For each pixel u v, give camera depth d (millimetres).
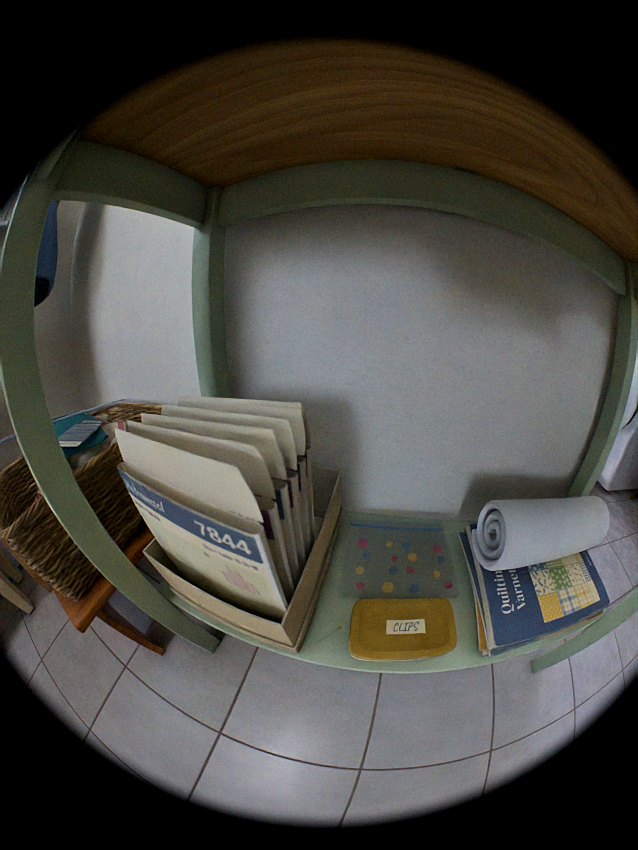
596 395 208
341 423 354
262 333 318
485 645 137
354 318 283
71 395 495
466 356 267
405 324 271
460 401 295
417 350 282
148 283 309
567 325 190
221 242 234
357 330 289
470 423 305
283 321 304
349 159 143
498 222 144
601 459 199
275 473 140
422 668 143
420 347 279
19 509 116
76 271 312
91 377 480
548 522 177
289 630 143
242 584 138
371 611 191
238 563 120
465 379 280
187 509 109
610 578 198
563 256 141
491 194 121
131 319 353
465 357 268
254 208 195
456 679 203
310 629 202
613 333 146
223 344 308
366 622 180
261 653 288
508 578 198
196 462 103
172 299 317
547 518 180
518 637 119
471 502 362
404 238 217
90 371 470
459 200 142
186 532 126
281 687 225
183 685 175
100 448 231
